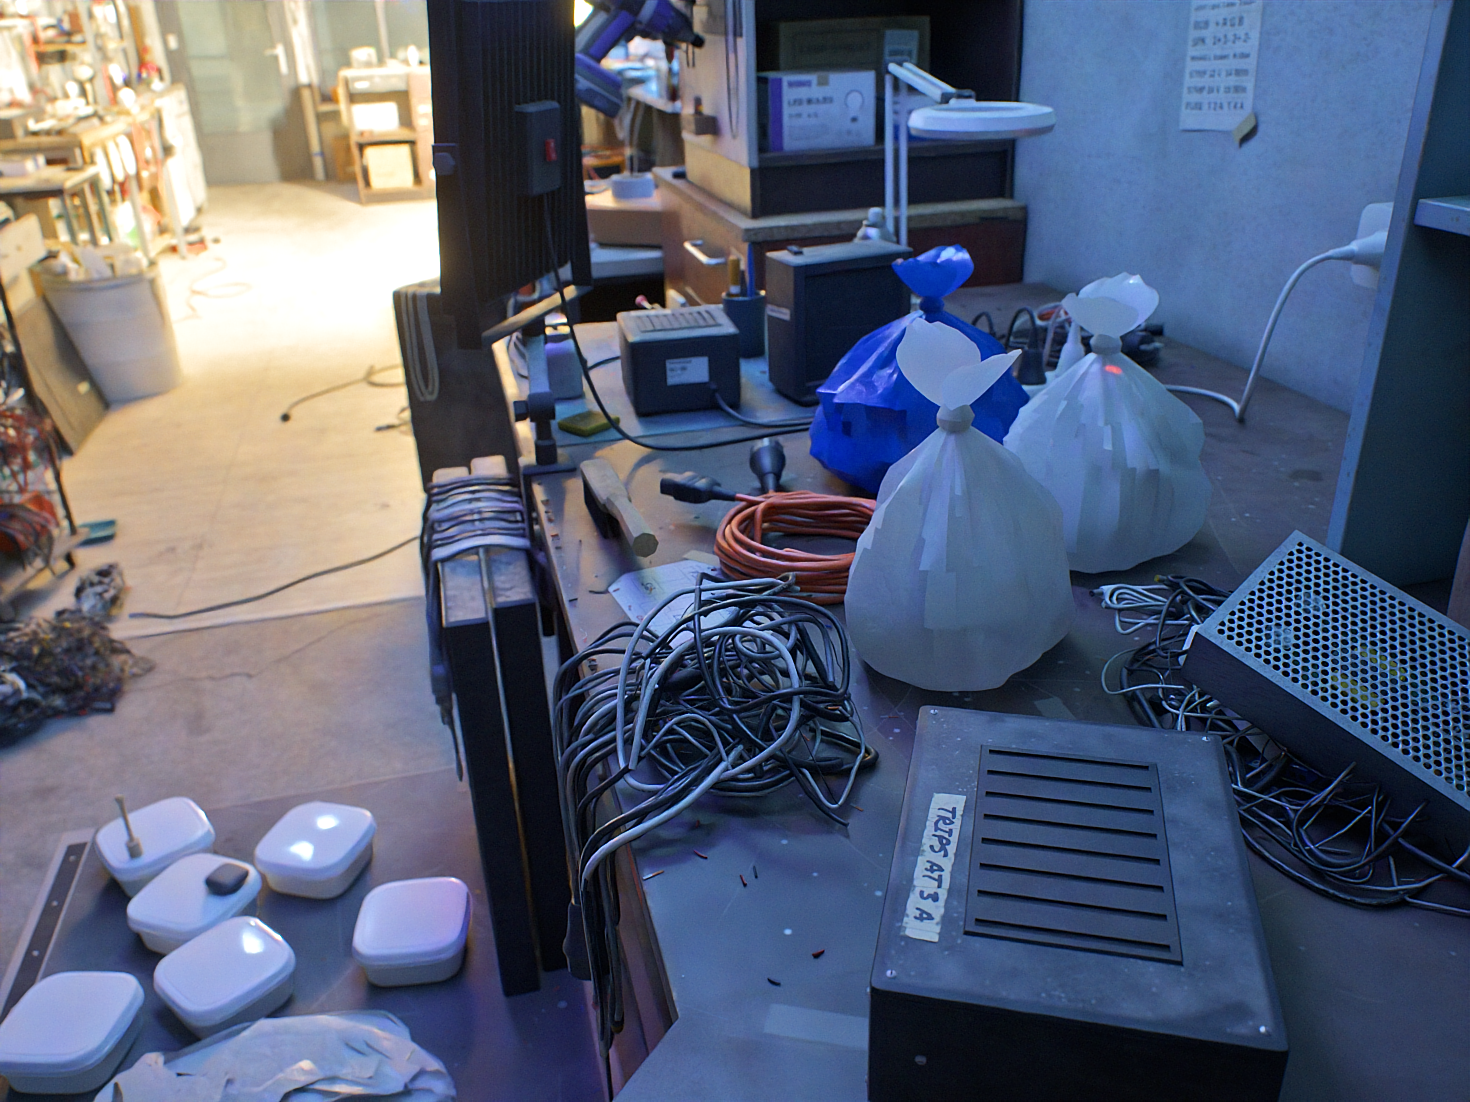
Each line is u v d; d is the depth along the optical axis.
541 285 1.664
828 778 0.778
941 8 2.264
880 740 0.815
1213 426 1.361
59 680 2.566
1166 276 1.705
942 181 2.096
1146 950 0.521
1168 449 1.006
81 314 4.446
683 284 2.571
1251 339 1.543
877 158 2.033
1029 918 0.541
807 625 0.967
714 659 0.794
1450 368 0.909
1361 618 0.768
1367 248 1.233
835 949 0.639
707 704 0.843
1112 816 0.605
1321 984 0.605
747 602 0.798
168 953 1.637
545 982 1.576
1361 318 1.353
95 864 1.828
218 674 2.681
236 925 1.595
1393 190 1.283
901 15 2.235
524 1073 1.443
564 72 1.306
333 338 5.378
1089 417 0.982
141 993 1.509
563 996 1.552
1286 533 1.094
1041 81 1.969
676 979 0.623
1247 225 1.521
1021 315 1.847
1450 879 0.654
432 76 1.126
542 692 1.411
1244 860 0.575
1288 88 1.416
